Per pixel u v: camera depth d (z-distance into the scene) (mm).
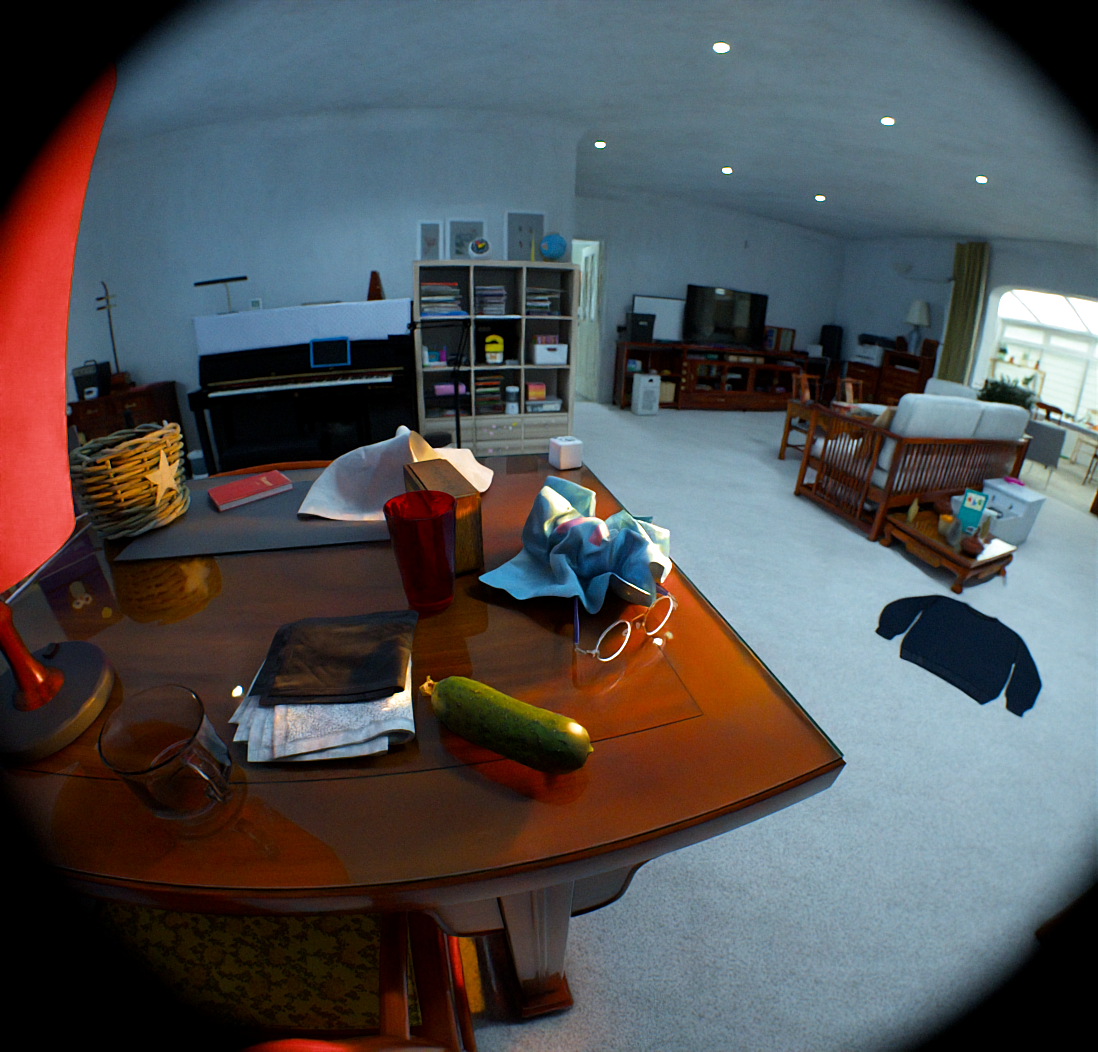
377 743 321
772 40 1439
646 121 2635
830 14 1137
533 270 3114
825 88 1765
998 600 1903
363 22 1345
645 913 803
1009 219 2762
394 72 1870
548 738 307
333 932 410
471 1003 605
